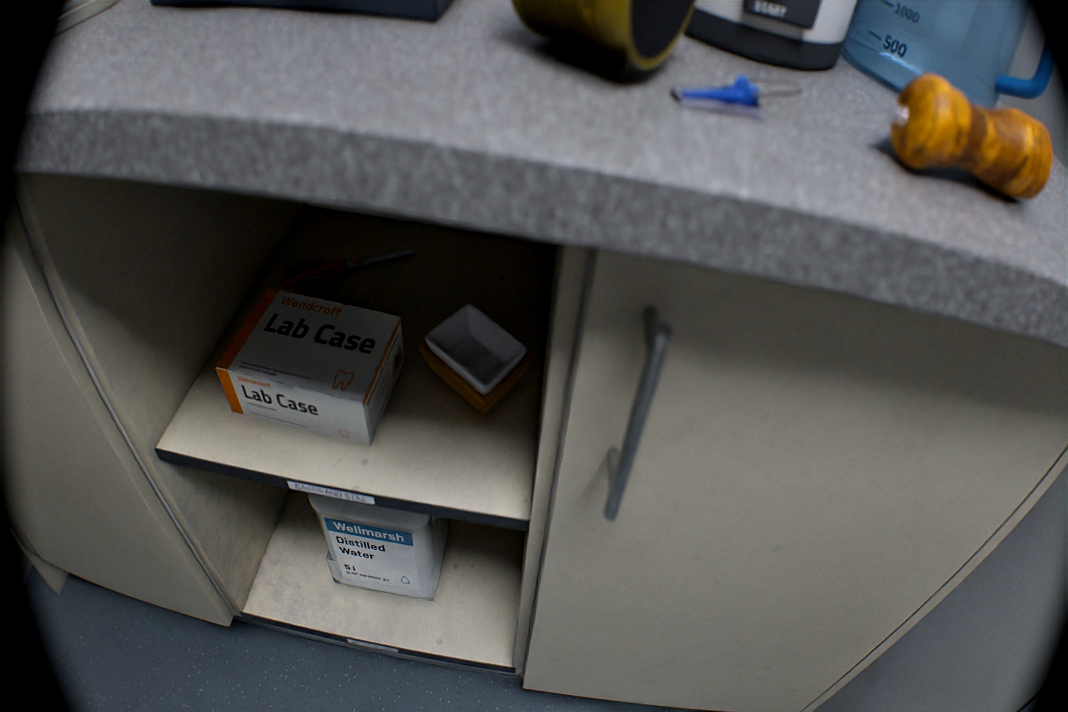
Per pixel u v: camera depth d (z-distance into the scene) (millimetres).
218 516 697
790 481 436
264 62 284
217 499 692
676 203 252
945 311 273
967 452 399
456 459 598
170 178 263
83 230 416
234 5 349
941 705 579
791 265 267
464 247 860
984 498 434
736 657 661
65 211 390
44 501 618
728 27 386
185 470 613
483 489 577
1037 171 281
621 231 264
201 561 713
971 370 347
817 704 762
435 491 568
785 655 651
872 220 249
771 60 391
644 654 672
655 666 694
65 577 890
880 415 381
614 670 713
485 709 896
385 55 305
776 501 454
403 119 251
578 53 346
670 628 619
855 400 374
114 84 255
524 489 584
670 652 663
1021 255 257
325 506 687
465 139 245
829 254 260
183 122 244
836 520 465
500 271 831
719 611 585
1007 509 442
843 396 373
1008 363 340
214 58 283
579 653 685
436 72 295
